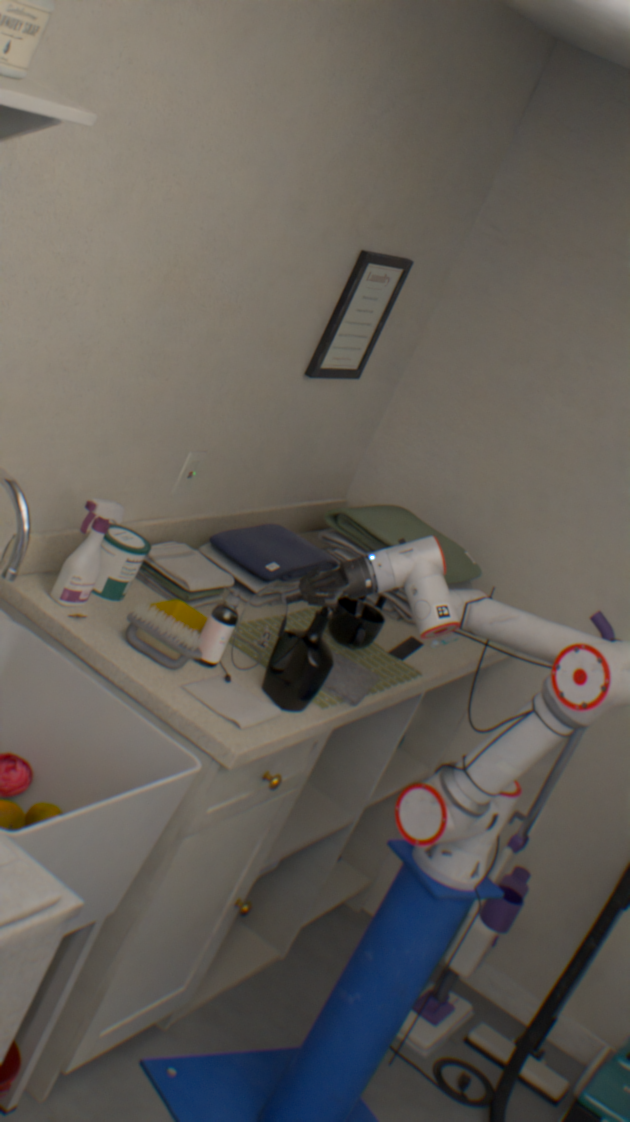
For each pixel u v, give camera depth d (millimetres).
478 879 2801
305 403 3722
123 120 2678
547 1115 3333
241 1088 3014
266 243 3250
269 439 3649
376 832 3949
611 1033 3595
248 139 3025
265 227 3219
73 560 2923
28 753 2773
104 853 2436
